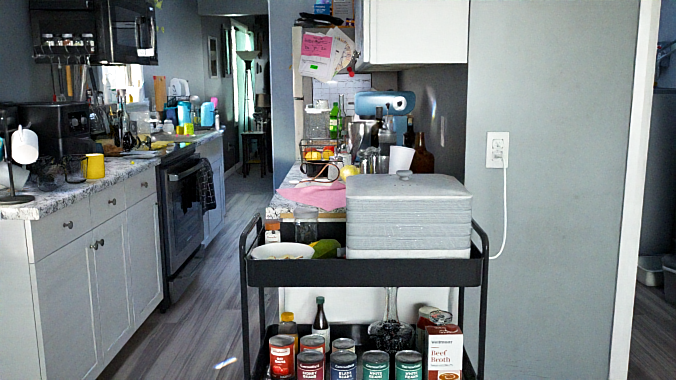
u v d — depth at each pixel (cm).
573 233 194.1
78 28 310.6
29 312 202.3
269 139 796.5
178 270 354.0
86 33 311.0
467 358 173.0
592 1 180.5
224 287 384.9
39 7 301.1
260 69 1120.3
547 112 186.9
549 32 182.4
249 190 717.6
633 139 186.7
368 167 231.2
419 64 228.6
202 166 374.3
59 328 217.6
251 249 162.4
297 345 189.6
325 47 405.8
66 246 221.7
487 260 155.5
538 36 182.7
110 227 262.7
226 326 324.3
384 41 185.1
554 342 201.2
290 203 200.3
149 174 314.5
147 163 302.3
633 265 194.0
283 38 577.2
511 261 196.2
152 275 321.0
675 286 346.2
